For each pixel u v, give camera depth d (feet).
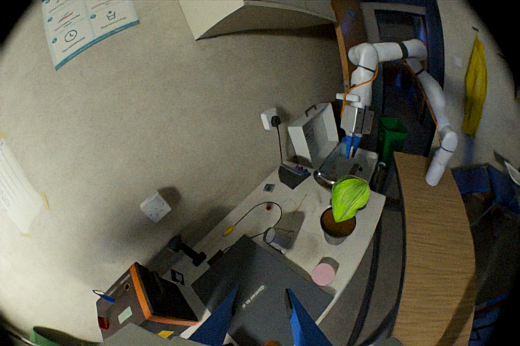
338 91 4.099
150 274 1.342
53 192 0.805
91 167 1.098
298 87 2.767
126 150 1.327
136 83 1.136
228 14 0.842
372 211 1.754
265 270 1.672
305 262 1.647
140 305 0.978
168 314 1.082
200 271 1.934
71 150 0.887
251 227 2.236
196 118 1.749
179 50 1.256
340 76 3.943
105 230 1.350
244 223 2.323
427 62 3.115
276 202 2.422
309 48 2.571
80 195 1.063
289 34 2.094
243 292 1.546
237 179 2.543
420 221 1.421
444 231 1.100
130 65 1.005
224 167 2.291
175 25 1.063
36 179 0.614
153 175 1.630
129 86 1.101
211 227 2.508
